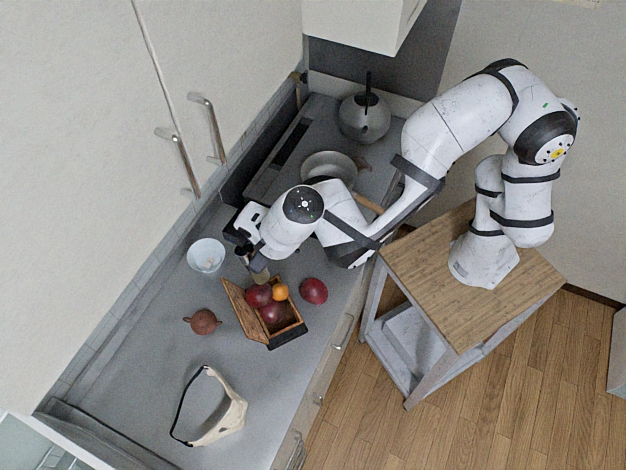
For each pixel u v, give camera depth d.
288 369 1.187
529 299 1.259
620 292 2.010
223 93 0.640
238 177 1.557
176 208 0.634
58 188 0.423
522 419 1.837
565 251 1.965
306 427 1.565
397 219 0.764
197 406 1.136
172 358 1.208
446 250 1.355
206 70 0.580
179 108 0.556
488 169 1.052
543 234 0.958
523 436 1.800
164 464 1.043
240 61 0.652
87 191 0.460
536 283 1.287
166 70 0.507
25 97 0.356
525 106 0.717
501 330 1.660
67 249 0.462
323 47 1.680
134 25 0.437
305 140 1.654
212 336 1.242
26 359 0.461
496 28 1.342
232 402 1.008
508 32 1.335
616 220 1.703
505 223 0.983
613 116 1.389
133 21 0.434
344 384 1.934
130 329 1.252
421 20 1.426
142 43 0.456
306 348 1.219
